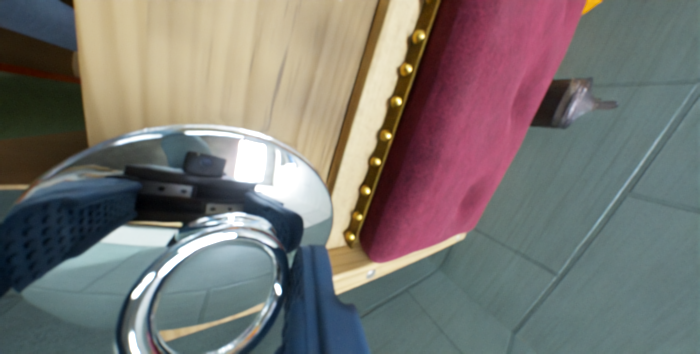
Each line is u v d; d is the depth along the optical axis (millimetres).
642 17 241
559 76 318
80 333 160
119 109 64
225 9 70
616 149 254
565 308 279
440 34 96
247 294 63
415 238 138
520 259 340
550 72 171
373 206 131
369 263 145
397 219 117
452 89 95
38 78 168
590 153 277
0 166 211
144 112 68
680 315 196
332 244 149
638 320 220
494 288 371
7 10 160
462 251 440
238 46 78
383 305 319
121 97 63
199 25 67
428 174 108
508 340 313
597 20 280
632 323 224
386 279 391
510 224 363
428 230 144
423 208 121
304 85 102
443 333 294
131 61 61
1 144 236
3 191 277
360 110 113
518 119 176
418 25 107
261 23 79
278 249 53
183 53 68
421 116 102
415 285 397
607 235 253
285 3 81
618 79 257
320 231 74
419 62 111
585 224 274
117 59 59
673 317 200
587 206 274
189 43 68
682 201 205
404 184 111
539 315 305
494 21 86
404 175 110
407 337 270
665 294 207
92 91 58
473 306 379
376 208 127
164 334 109
